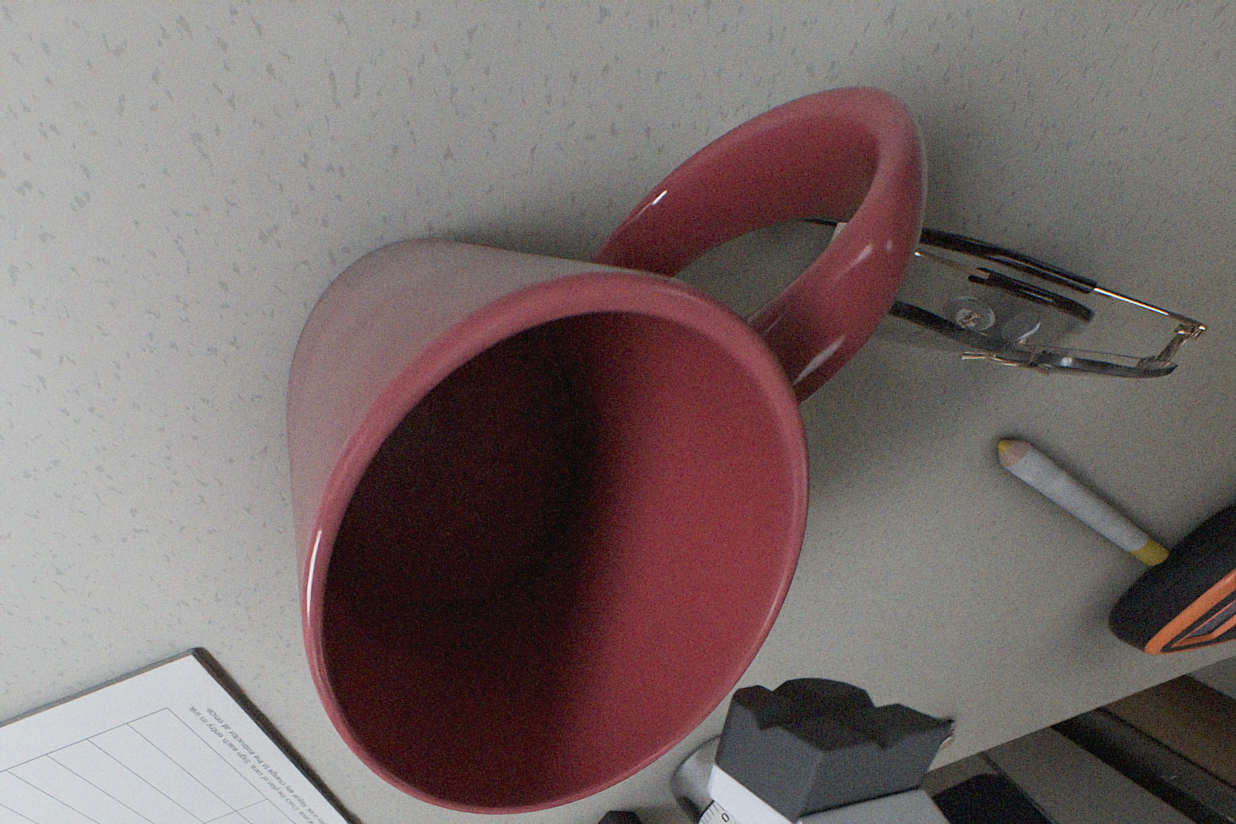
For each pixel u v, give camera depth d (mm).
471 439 126
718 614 94
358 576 137
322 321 86
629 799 295
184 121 82
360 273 86
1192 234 145
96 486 113
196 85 80
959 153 115
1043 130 117
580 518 138
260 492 124
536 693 129
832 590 213
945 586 234
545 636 139
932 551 213
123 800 178
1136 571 275
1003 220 128
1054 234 134
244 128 84
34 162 81
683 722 102
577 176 100
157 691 151
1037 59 107
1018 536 223
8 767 155
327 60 82
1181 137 126
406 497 132
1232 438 217
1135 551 248
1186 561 258
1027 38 104
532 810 106
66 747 156
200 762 176
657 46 91
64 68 76
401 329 52
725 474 80
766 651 230
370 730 84
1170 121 123
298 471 70
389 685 108
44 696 146
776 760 54
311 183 91
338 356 65
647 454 101
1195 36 112
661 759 273
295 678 166
